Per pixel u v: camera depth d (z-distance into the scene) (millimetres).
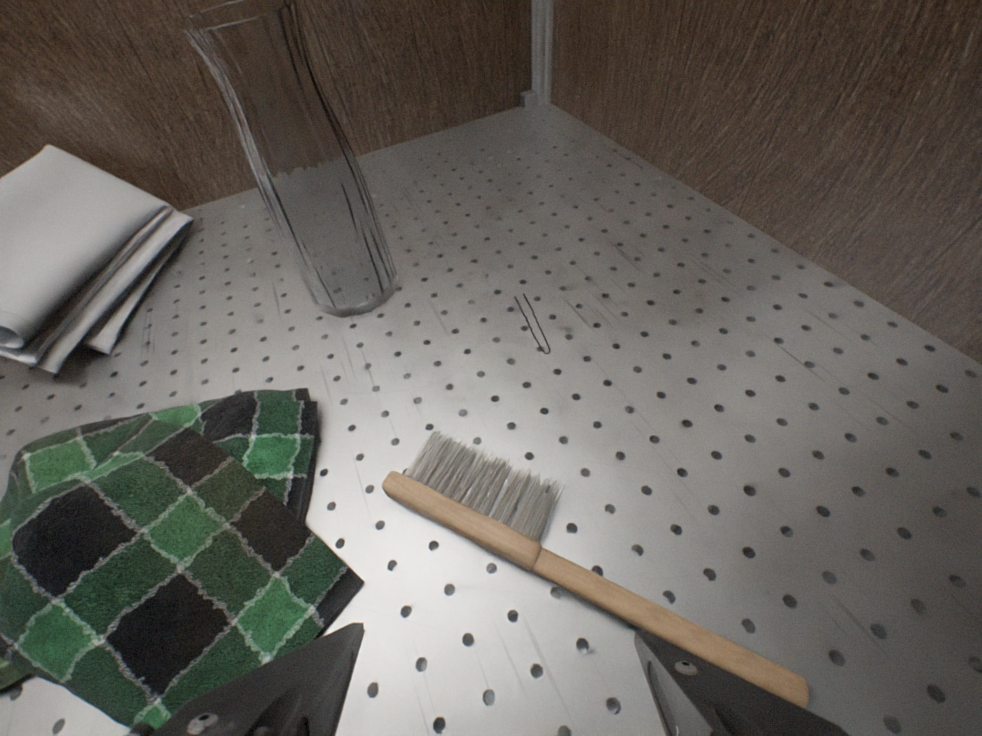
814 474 245
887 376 278
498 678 203
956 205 257
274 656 216
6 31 380
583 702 194
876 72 268
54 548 208
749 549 227
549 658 206
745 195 382
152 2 402
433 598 228
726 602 211
